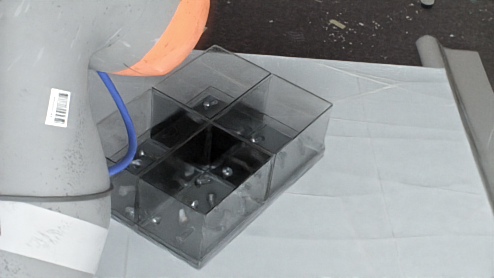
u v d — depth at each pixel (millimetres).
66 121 654
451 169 1555
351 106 1648
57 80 648
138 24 702
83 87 672
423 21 3434
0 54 633
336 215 1433
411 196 1490
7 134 639
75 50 659
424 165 1553
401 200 1480
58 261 654
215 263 1325
